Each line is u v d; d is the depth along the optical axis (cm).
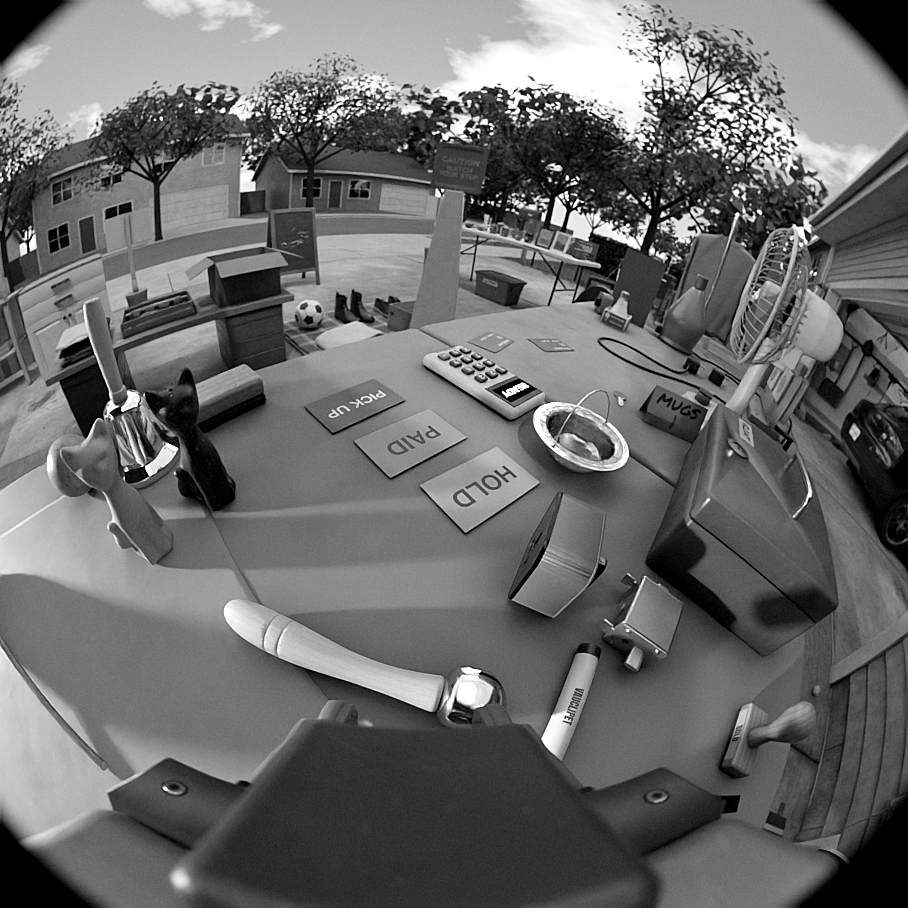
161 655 13.4
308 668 14.9
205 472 21.0
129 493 15.6
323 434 32.2
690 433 42.9
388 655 17.8
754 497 20.0
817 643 74.4
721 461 23.2
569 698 15.3
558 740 13.2
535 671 18.0
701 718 14.2
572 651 19.2
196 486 21.7
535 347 59.0
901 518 111.3
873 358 211.2
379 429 34.1
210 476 21.6
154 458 23.3
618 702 16.1
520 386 41.6
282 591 19.5
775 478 23.1
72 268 112.5
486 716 9.1
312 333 218.8
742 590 18.5
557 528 18.8
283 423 32.4
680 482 32.2
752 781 8.4
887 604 77.5
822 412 321.2
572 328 74.2
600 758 13.1
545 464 34.0
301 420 33.2
